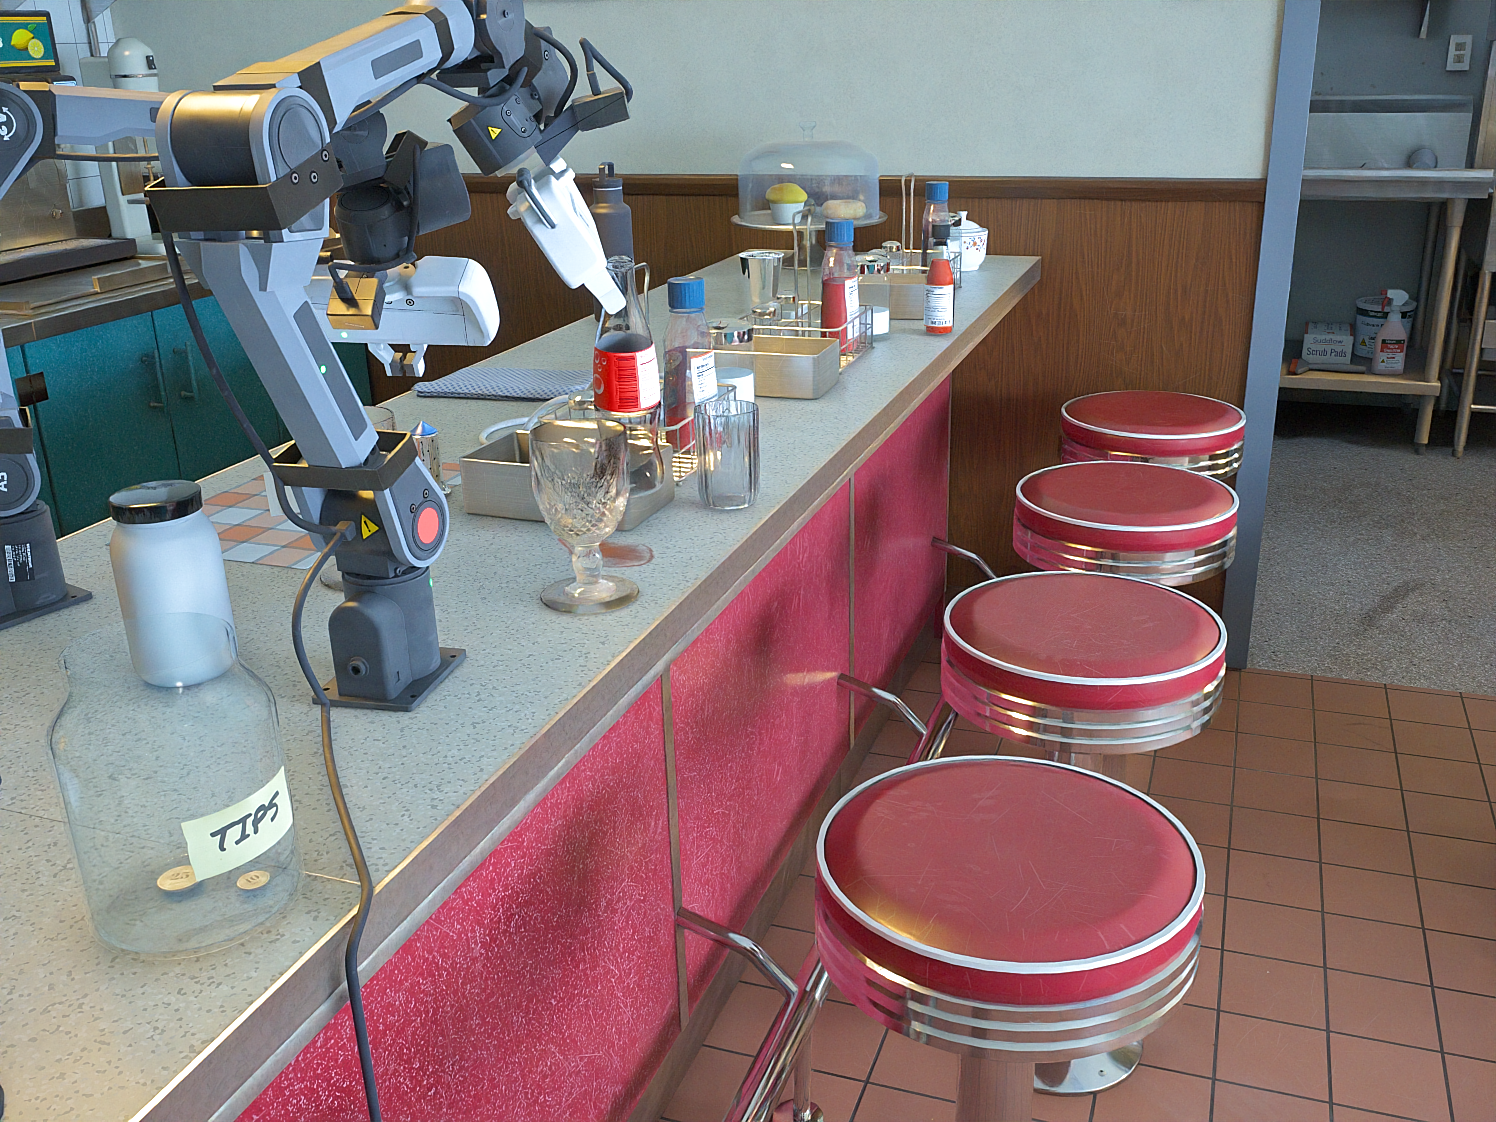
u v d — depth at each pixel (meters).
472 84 1.040
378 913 0.777
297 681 1.036
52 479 2.659
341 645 0.981
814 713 2.290
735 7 2.969
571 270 1.038
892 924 1.153
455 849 0.850
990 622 1.721
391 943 0.791
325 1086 1.068
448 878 0.846
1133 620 1.722
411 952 1.169
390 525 0.955
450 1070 1.252
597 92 1.074
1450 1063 1.896
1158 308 2.890
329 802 0.867
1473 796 2.553
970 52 2.838
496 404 1.826
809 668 2.235
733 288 2.637
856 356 2.009
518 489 1.361
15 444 1.117
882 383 1.881
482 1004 1.297
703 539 1.309
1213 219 2.792
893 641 2.795
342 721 0.972
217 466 3.090
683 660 1.701
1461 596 3.448
